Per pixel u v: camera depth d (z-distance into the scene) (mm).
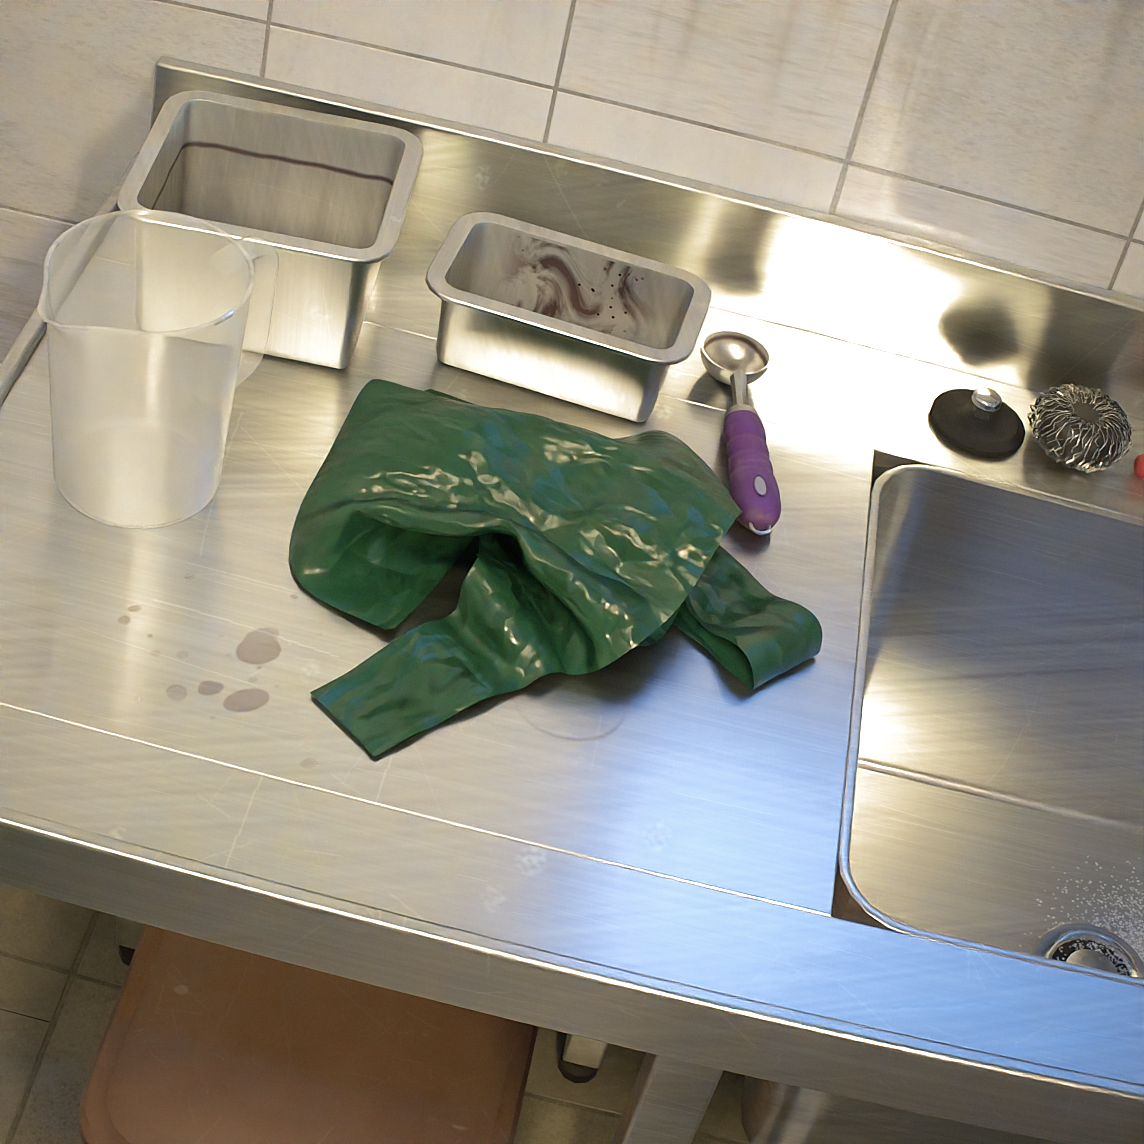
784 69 1343
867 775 1528
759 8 1317
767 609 1217
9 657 1098
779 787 1133
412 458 1190
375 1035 1487
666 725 1152
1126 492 1388
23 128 1467
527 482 1196
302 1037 1473
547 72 1373
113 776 1052
